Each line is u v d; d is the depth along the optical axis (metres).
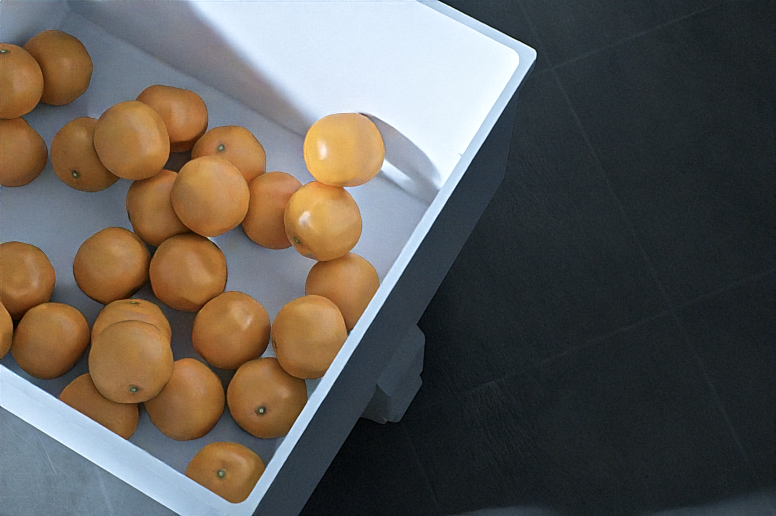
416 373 1.035
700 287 1.120
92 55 1.197
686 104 1.173
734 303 1.115
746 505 1.062
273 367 1.048
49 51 1.134
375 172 1.052
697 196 1.146
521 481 1.071
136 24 1.155
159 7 1.099
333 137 1.032
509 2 1.209
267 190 1.090
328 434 0.887
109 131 1.067
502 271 1.128
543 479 1.071
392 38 0.931
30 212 1.150
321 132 1.037
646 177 1.152
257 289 1.124
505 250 1.134
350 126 1.035
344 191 1.062
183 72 1.189
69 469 1.081
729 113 1.170
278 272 1.129
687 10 1.203
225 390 1.097
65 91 1.145
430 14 0.875
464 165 0.832
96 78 1.190
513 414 1.089
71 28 1.206
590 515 1.061
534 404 1.091
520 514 1.063
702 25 1.198
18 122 1.120
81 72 1.145
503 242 1.136
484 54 0.882
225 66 1.129
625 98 1.176
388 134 1.069
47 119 1.178
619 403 1.090
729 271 1.124
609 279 1.124
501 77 0.895
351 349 0.796
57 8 1.196
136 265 1.085
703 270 1.124
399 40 0.928
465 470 1.075
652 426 1.083
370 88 1.016
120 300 1.081
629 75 1.183
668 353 1.102
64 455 1.085
